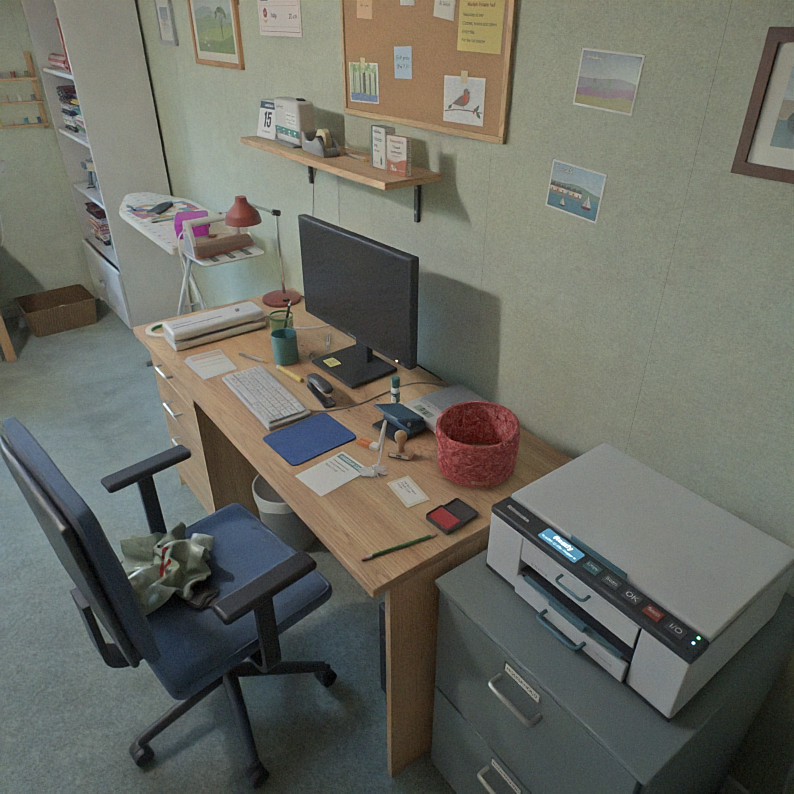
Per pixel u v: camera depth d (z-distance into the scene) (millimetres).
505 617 1199
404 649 1382
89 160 3731
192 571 1563
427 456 1586
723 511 1203
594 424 1559
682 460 1385
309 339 2155
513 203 1543
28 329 3911
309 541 2307
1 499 2542
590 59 1258
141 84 3220
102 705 1786
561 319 1537
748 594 1031
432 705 1583
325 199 2248
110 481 1590
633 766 962
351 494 1459
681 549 1117
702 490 1368
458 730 1417
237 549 1673
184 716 1759
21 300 3931
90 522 1044
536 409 1710
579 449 1627
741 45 1037
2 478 2656
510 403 1789
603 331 1447
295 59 2118
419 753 1656
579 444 1622
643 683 1037
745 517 1305
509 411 1549
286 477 1511
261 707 1783
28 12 3433
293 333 2003
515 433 1464
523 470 1539
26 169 3786
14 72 3520
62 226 4031
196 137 3024
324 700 1802
